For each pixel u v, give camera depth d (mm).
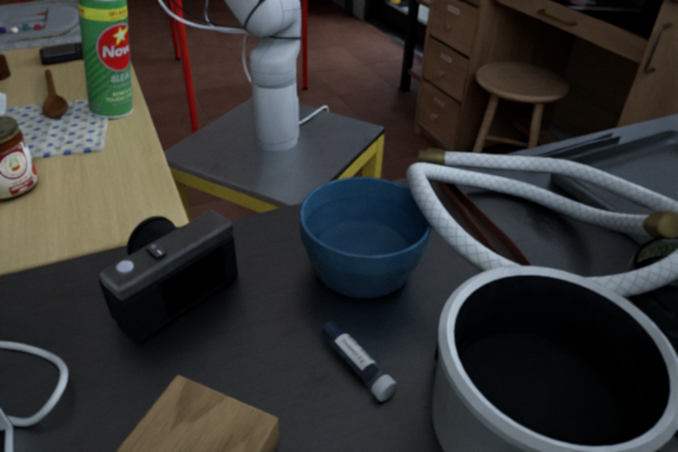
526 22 1877
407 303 455
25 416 357
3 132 579
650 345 317
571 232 540
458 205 560
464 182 578
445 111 2108
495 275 356
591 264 501
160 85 2722
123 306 382
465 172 578
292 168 1057
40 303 441
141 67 2913
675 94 1193
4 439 338
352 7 3723
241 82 2774
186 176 1071
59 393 352
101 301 446
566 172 576
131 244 443
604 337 351
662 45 1192
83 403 367
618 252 516
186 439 317
